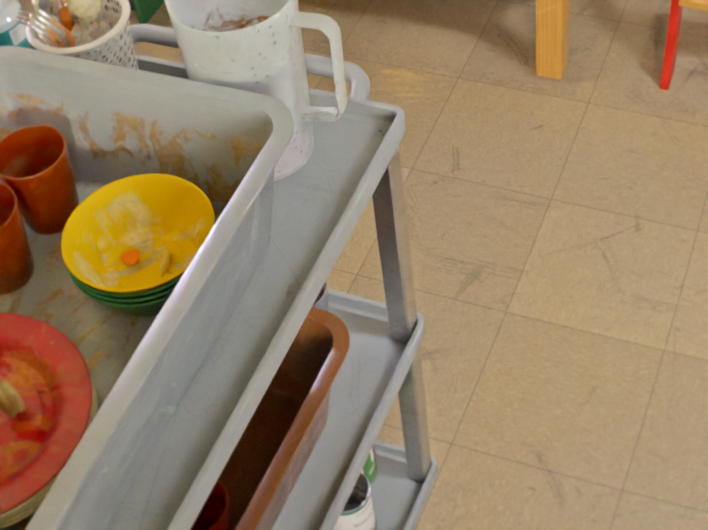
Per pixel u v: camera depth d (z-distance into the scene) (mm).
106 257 1155
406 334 1509
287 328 1082
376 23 2873
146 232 1175
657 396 2019
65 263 1101
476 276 2268
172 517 973
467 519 1893
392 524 1727
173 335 984
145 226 1178
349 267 2322
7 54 1222
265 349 1094
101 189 1157
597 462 1940
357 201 1189
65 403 1021
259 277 1159
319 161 1268
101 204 1159
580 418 2008
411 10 2896
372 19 2887
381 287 2276
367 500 1647
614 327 2140
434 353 2148
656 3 2813
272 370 1068
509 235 2334
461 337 2167
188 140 1177
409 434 1685
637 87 2604
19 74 1225
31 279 1184
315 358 1420
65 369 1048
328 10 2933
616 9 2813
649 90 2592
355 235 2381
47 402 1038
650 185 2386
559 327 2156
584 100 2593
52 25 1243
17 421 1029
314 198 1229
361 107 1300
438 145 2542
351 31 2861
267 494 1218
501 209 2387
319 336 1392
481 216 2379
